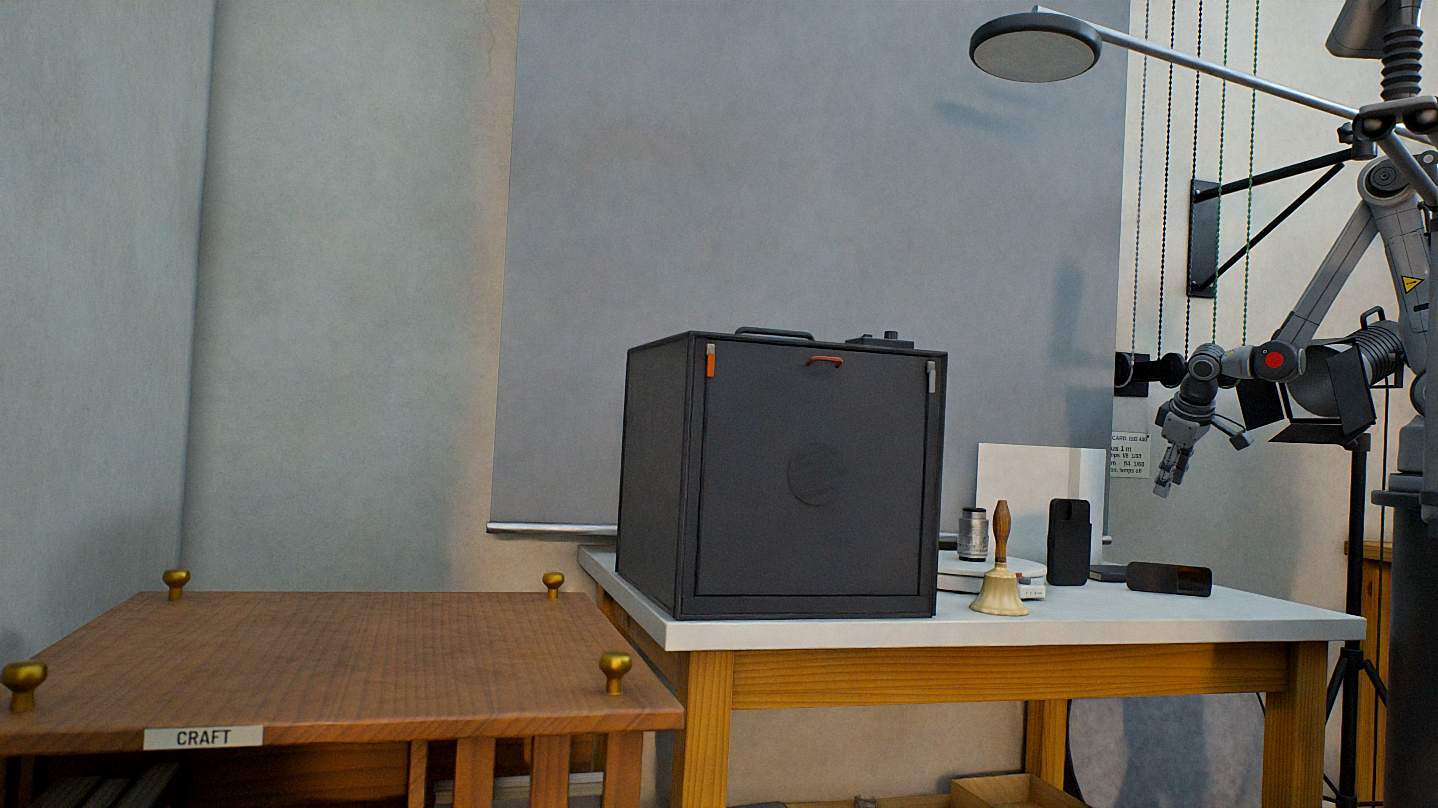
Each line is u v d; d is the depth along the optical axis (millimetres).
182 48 1527
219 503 1718
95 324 1211
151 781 734
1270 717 1538
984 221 1996
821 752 2042
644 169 1793
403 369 1808
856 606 1269
